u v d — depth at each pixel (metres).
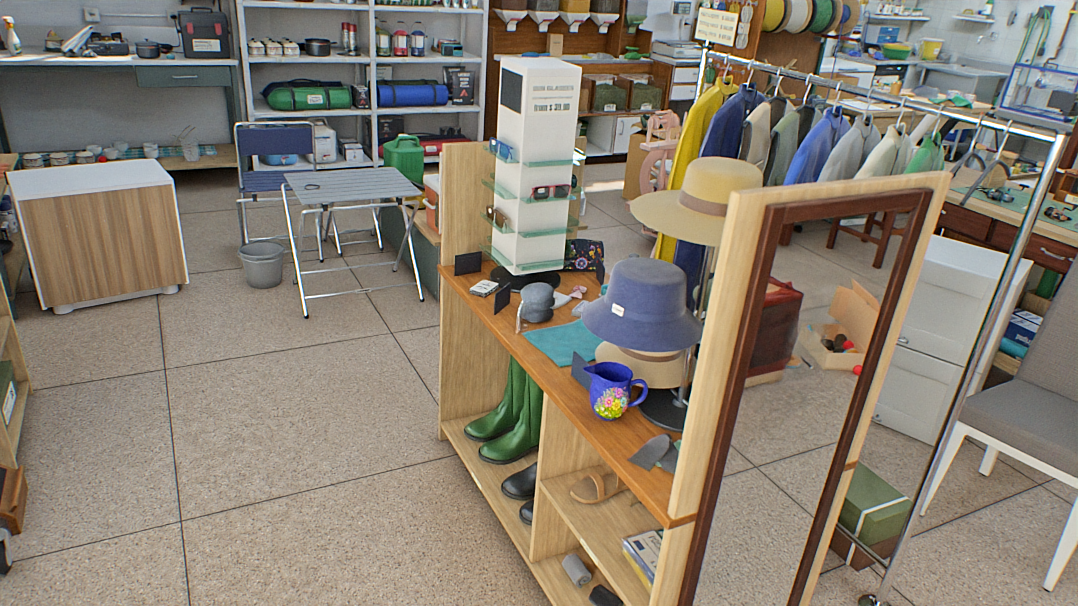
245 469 2.635
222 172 5.662
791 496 1.623
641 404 1.832
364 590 2.192
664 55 6.779
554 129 2.186
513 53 6.412
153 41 4.806
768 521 1.626
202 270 4.081
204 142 5.647
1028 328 3.439
